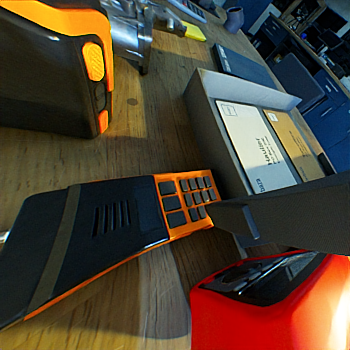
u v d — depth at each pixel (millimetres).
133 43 164
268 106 430
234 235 181
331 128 1788
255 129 328
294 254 117
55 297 69
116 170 129
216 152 190
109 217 86
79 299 91
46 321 85
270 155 313
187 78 280
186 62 303
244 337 56
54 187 105
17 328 82
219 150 186
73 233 77
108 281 97
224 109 295
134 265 106
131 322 96
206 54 379
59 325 86
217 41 475
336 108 1741
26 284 69
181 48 318
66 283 71
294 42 2261
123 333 93
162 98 216
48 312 86
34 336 83
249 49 646
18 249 72
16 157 105
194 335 96
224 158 181
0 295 67
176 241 133
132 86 187
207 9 608
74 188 85
